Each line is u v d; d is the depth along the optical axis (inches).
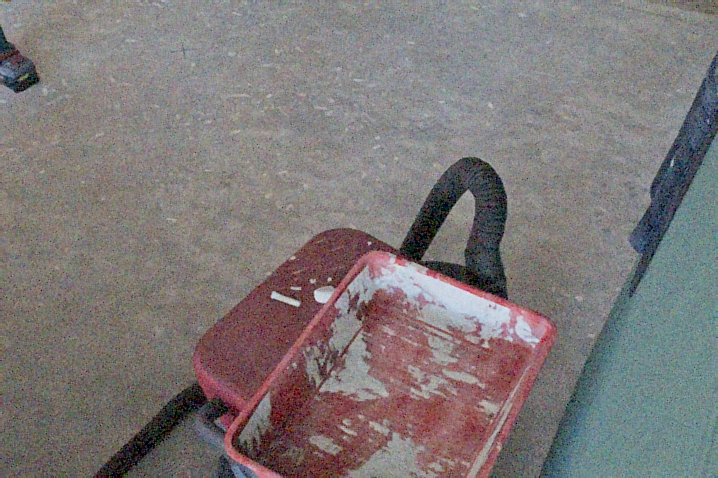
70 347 68.81
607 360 39.56
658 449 15.30
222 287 73.27
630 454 18.57
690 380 15.11
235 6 106.65
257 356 41.46
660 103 91.50
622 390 26.45
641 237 42.87
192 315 71.08
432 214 48.43
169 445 62.34
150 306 71.82
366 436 38.07
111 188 82.50
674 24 102.77
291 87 94.18
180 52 99.34
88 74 96.30
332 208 80.22
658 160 84.78
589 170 83.79
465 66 96.80
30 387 66.08
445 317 41.77
